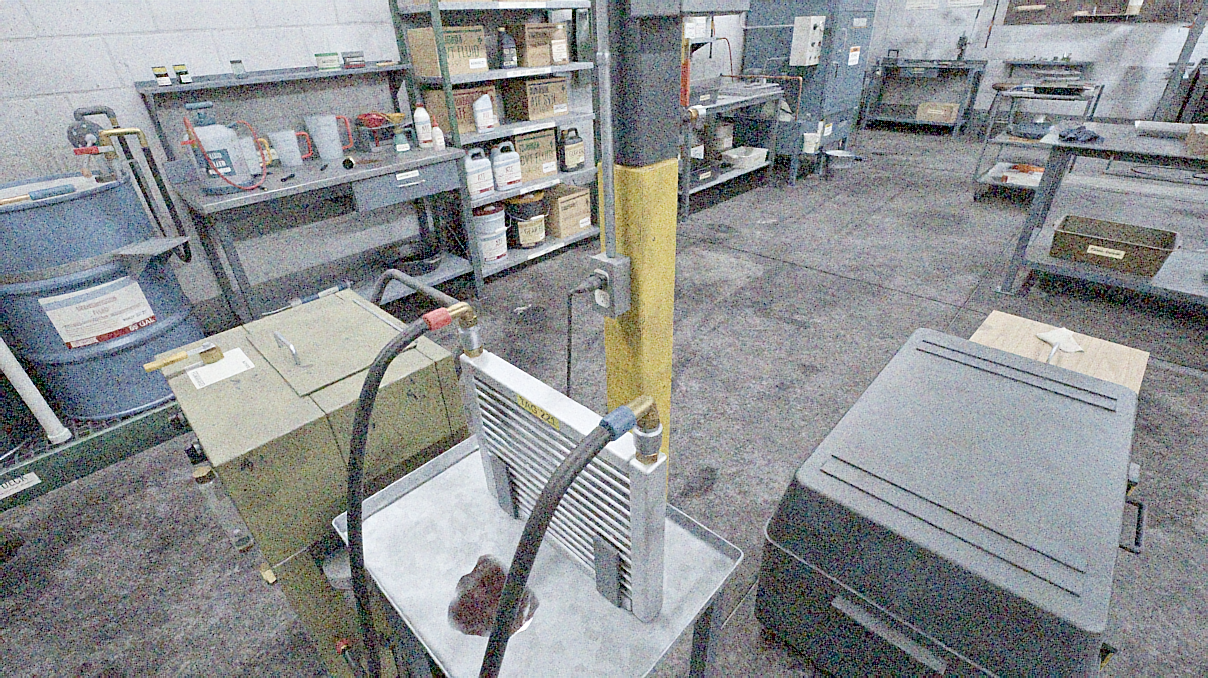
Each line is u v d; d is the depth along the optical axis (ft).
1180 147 8.125
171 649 4.759
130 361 6.816
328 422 2.942
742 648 4.586
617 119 2.644
